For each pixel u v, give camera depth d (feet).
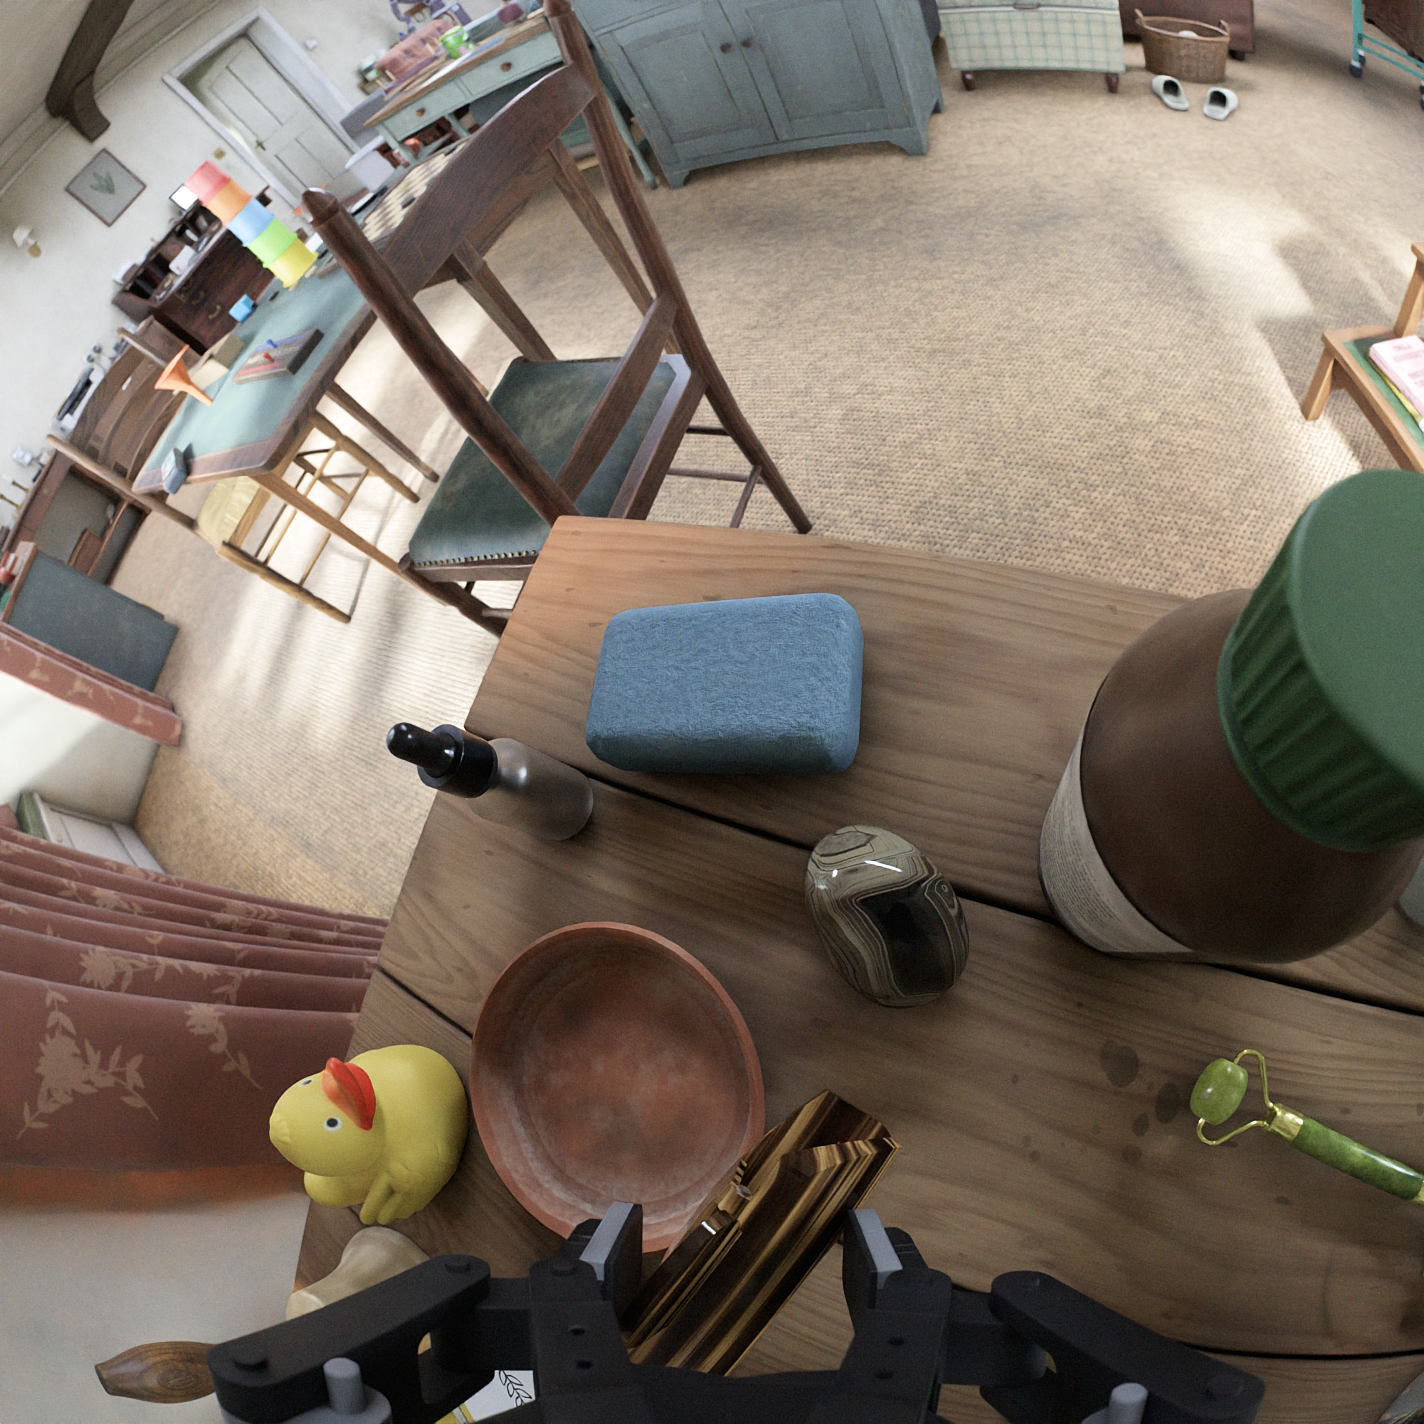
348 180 13.463
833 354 4.443
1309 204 3.347
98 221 7.363
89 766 5.851
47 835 4.559
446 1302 0.254
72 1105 0.771
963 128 5.029
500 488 2.857
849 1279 0.387
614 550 1.005
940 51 5.908
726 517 4.266
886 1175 0.594
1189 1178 0.482
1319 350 3.046
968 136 4.949
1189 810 0.243
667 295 2.381
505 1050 0.763
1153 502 3.231
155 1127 0.933
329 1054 1.399
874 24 3.802
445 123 7.103
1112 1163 0.518
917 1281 0.297
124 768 6.286
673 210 6.115
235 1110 1.123
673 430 2.749
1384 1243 0.351
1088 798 0.318
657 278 2.319
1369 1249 0.358
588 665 0.947
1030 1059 0.585
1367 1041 0.449
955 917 0.569
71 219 6.751
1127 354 3.573
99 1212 0.762
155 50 5.816
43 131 4.738
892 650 0.784
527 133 1.330
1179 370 3.402
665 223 6.052
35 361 7.541
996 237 4.316
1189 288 3.548
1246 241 3.482
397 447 5.256
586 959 0.779
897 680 0.769
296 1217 1.160
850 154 5.431
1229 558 2.975
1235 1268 0.423
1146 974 0.570
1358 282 3.022
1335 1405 0.272
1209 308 3.445
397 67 7.758
